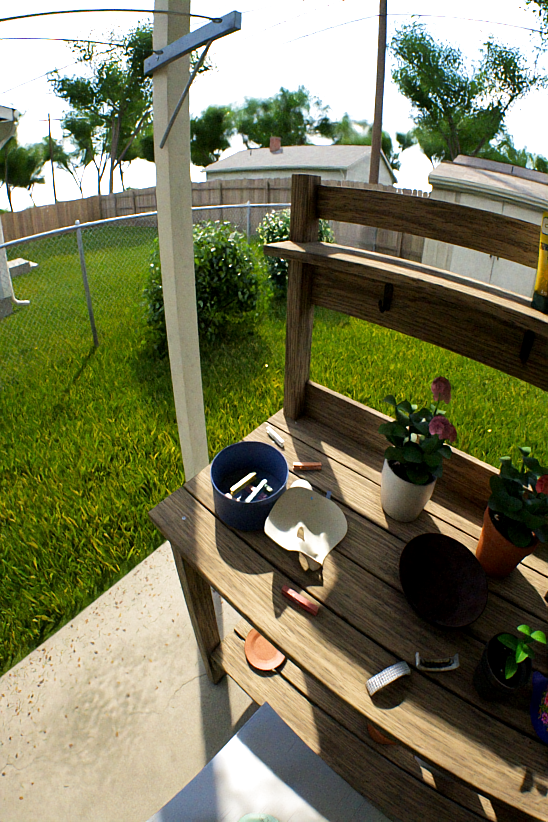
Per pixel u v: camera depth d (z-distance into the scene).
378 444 0.861
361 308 0.764
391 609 0.526
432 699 0.400
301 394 0.960
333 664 0.455
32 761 0.740
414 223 0.613
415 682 0.424
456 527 0.666
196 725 0.978
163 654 1.177
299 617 0.518
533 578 0.542
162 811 0.366
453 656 0.435
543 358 0.527
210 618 0.915
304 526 0.647
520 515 0.489
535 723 0.329
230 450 0.752
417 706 0.394
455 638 0.472
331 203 0.715
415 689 0.415
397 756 0.729
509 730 0.339
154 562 1.522
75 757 0.802
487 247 0.535
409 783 0.664
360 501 0.730
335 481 0.779
